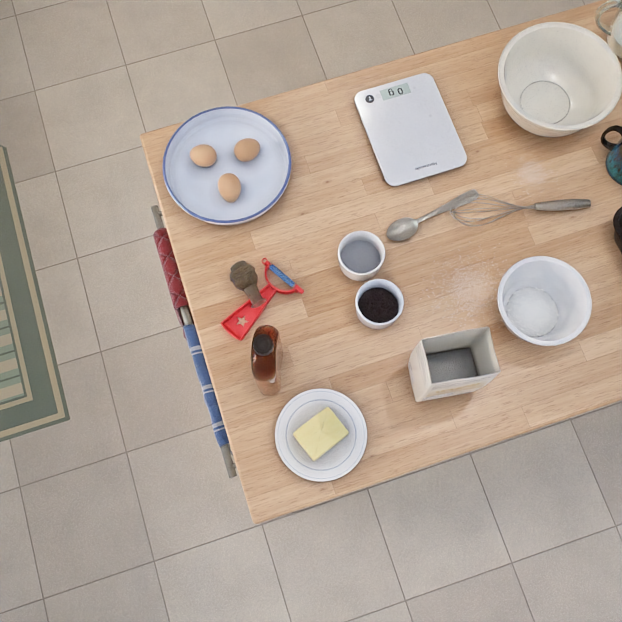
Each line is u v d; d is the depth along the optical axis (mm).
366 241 1362
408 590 2058
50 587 2066
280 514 1241
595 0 2600
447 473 2147
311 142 1435
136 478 2148
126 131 2466
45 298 2303
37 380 2225
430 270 1360
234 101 2495
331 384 1301
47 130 2468
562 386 1298
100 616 2044
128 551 2091
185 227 1386
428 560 2080
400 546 2091
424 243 1375
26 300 2296
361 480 1255
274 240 1378
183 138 1426
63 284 2316
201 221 1390
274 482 1255
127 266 2331
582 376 1303
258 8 2599
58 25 2584
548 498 2125
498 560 2079
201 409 2203
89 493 2137
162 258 1491
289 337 1326
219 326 1332
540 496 2127
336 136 1438
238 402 1293
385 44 2555
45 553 2091
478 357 1232
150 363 2243
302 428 1238
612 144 1394
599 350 1316
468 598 2051
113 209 2387
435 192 1404
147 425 2191
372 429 1279
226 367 1311
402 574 2070
